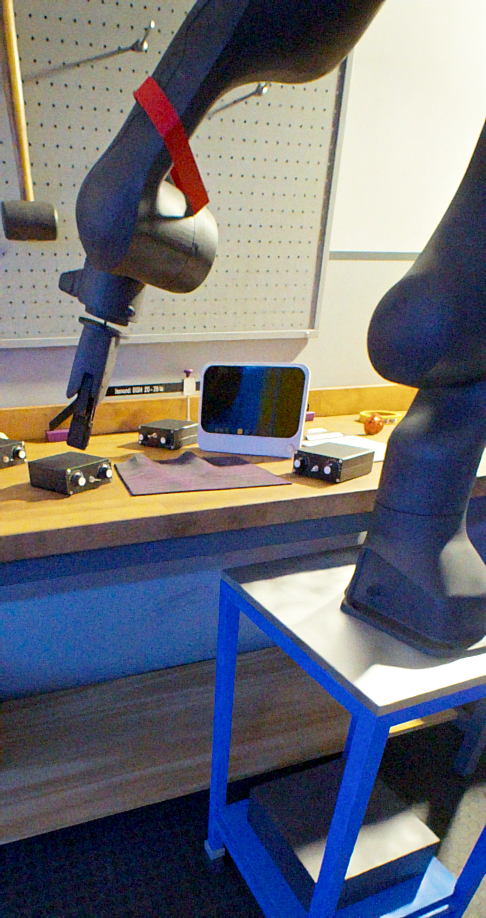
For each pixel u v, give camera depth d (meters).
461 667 0.601
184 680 1.577
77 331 1.107
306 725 1.397
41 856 1.299
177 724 1.410
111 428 1.227
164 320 1.149
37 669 1.533
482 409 0.584
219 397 1.000
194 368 1.237
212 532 0.778
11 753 1.326
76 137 0.949
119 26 0.893
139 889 1.220
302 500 0.797
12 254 1.005
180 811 1.412
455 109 1.132
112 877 1.248
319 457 0.857
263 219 1.109
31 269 1.039
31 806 1.182
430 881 0.986
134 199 0.523
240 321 1.200
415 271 0.492
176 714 1.445
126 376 1.198
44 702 1.499
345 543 1.656
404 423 0.629
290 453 0.989
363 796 0.629
